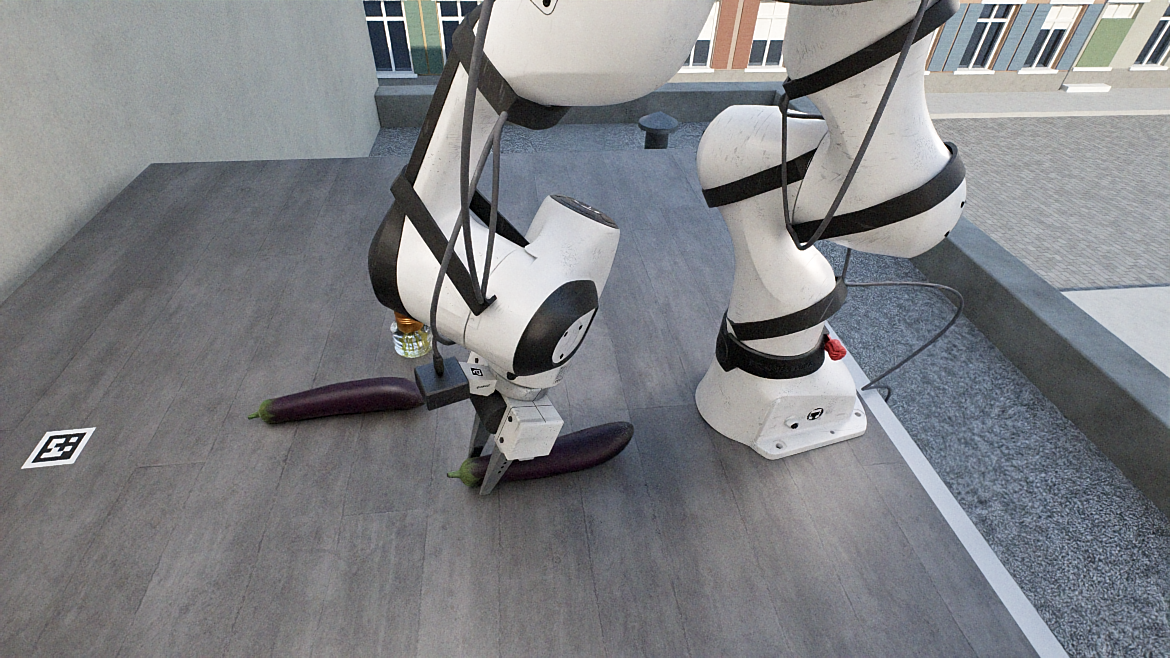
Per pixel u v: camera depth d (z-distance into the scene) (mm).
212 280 984
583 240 474
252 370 818
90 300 934
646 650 541
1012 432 1958
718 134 578
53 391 779
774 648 545
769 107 572
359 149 3389
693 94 4049
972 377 2163
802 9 441
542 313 420
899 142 473
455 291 430
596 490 676
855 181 494
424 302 443
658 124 2653
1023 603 586
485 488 645
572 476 691
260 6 2120
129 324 890
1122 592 1534
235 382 799
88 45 1238
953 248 2502
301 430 736
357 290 971
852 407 741
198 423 741
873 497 677
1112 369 1887
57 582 579
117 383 793
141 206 1177
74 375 803
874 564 612
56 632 543
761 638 552
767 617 567
